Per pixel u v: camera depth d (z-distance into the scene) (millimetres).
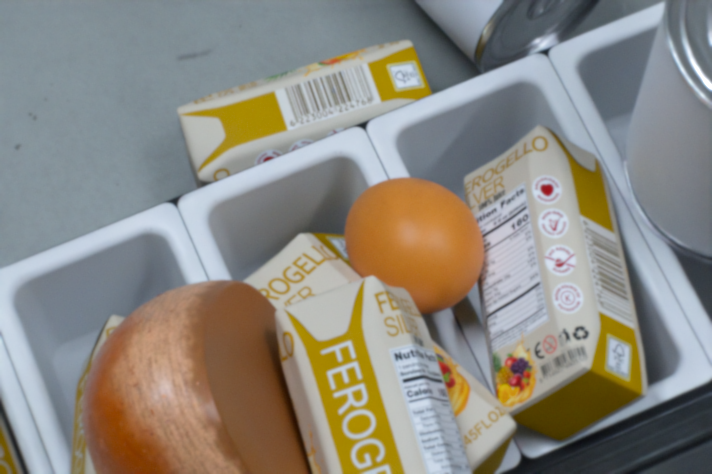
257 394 561
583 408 627
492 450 613
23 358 662
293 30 823
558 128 700
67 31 823
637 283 679
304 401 570
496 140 741
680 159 620
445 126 710
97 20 825
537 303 626
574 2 803
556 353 614
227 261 728
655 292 671
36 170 798
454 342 664
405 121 696
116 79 814
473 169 755
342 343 566
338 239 711
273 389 575
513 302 636
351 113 755
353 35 822
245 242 724
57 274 680
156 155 801
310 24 824
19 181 796
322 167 696
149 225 681
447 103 699
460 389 617
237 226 709
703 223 646
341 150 692
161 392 530
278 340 579
